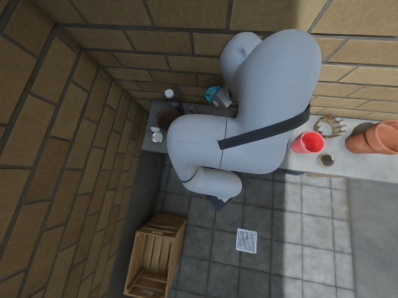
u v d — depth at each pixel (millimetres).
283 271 1094
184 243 1186
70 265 521
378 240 936
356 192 1113
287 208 1192
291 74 97
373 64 373
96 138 562
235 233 1177
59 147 431
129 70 534
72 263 528
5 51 302
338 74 417
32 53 346
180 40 380
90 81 505
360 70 394
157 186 1297
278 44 97
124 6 317
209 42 373
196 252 1164
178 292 1111
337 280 1058
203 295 1097
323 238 1125
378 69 383
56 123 414
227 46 199
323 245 1115
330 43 334
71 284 532
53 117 407
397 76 396
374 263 942
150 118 714
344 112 609
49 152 407
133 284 826
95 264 643
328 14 279
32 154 369
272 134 120
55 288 474
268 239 1150
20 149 344
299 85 100
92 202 582
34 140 369
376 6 257
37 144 377
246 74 118
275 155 134
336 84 458
